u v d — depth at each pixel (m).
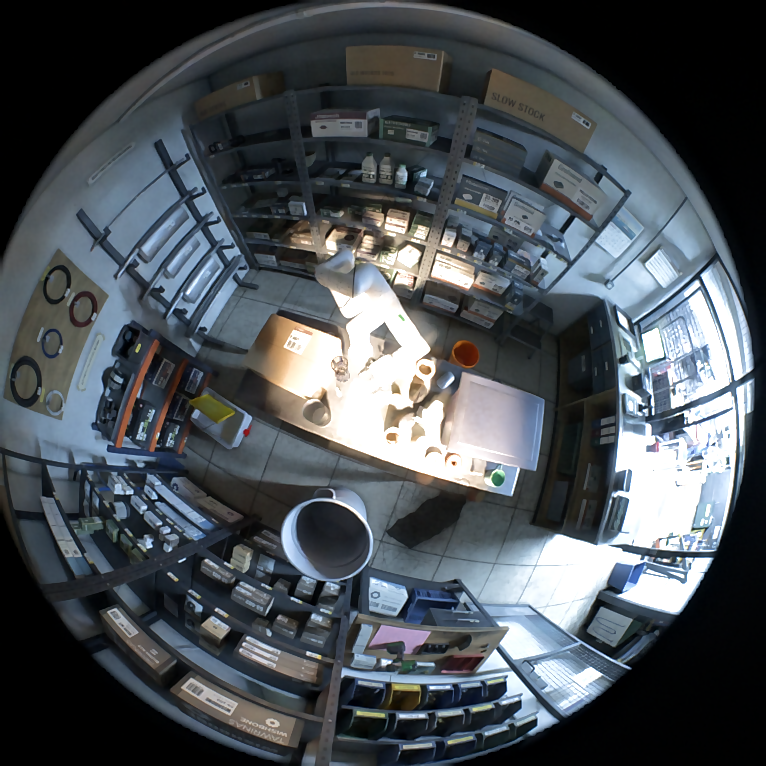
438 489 1.877
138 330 1.174
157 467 1.857
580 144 0.364
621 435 1.048
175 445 1.809
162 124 0.450
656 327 0.933
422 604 1.413
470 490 1.846
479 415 0.913
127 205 0.689
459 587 1.457
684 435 1.150
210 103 0.508
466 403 0.927
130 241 0.935
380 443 1.122
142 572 0.455
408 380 1.213
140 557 0.545
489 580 1.582
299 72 0.536
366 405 1.174
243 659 0.369
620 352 1.246
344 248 1.914
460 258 1.964
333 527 1.771
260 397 1.183
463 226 1.468
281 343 1.054
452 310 2.191
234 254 2.200
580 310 1.776
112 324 1.073
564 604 1.325
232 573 0.892
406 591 1.467
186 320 1.857
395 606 1.285
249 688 0.315
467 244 1.430
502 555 1.658
